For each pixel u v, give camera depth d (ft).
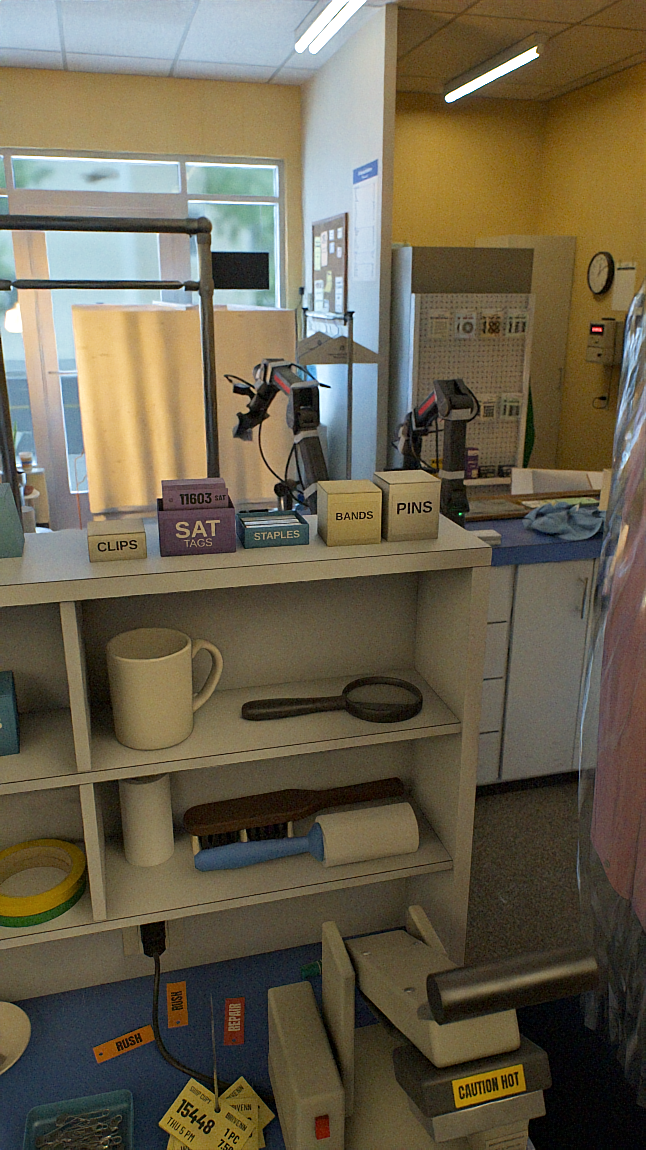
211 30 13.895
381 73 12.960
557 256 18.365
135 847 2.893
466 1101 1.799
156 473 12.008
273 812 3.017
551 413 19.510
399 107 18.302
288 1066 2.434
